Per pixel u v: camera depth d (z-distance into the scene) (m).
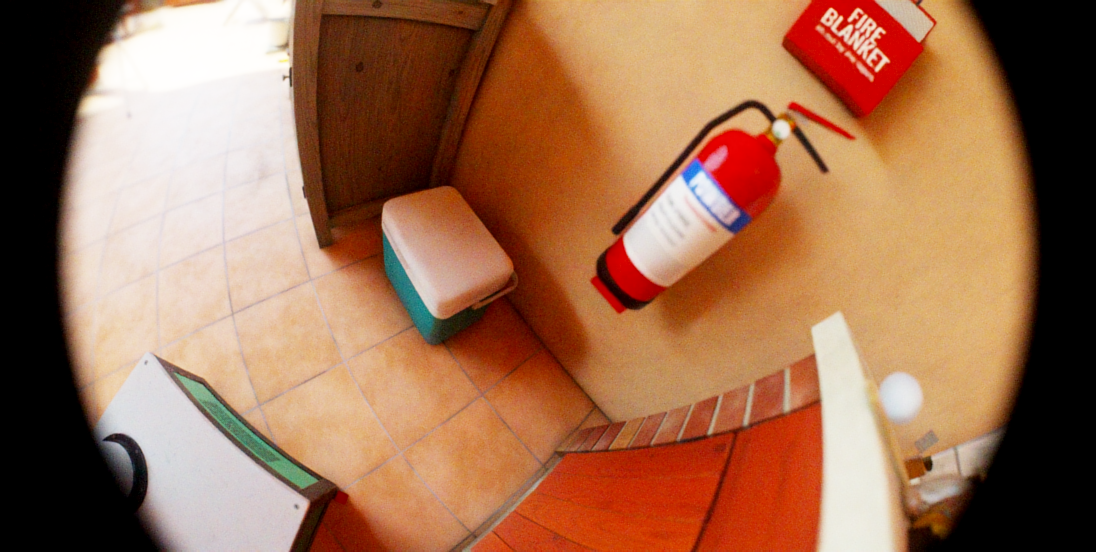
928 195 0.179
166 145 0.479
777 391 0.313
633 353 0.754
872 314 0.299
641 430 0.546
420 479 0.548
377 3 0.375
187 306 0.390
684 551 0.182
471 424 0.721
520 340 0.986
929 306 0.199
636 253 0.464
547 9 0.544
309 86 0.403
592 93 0.572
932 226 0.182
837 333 0.248
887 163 0.227
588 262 0.755
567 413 0.881
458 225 0.741
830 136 0.292
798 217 0.379
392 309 0.823
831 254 0.348
